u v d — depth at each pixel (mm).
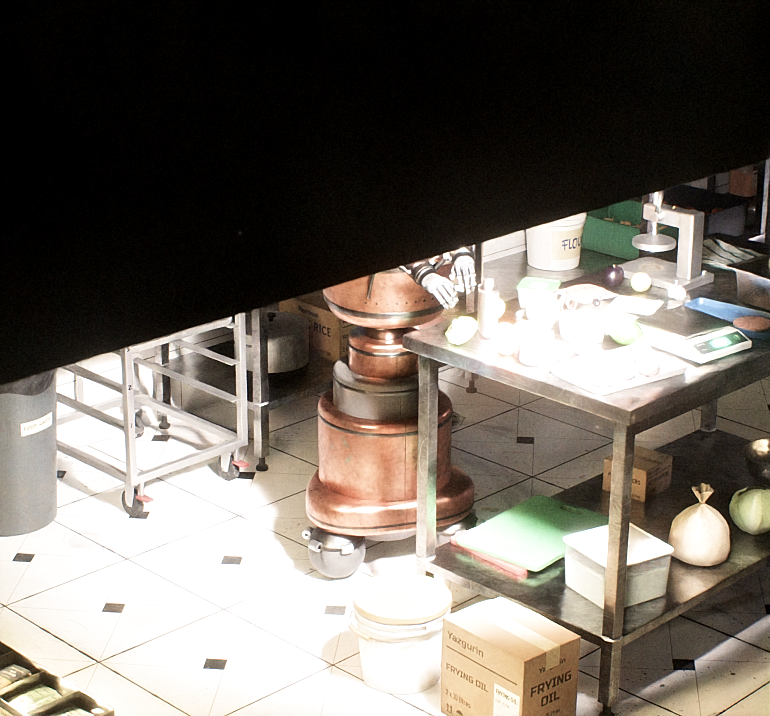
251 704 4805
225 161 860
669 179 1117
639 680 4928
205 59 835
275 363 6316
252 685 4897
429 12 931
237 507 5954
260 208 884
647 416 4426
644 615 4767
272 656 5045
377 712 4773
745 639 5139
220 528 5806
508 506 5974
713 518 5021
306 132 892
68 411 6321
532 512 5292
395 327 5221
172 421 6636
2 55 756
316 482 5497
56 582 5444
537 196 1031
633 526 4956
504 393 6916
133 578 5476
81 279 817
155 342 5729
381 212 944
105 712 2948
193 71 832
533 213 1032
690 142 1124
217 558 5607
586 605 4819
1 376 799
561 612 4783
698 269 5259
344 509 5348
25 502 5699
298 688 4885
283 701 4821
